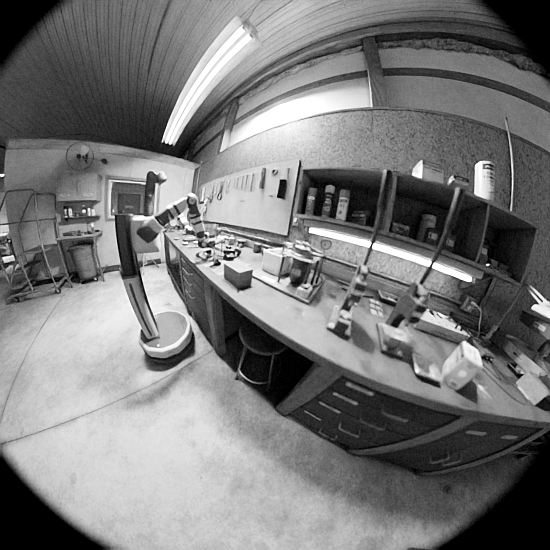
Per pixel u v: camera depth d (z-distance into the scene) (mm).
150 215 551
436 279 440
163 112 1456
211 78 434
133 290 513
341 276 873
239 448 264
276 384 742
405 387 133
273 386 722
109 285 1135
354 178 586
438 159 289
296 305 507
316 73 587
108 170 926
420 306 204
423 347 232
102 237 1197
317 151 814
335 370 252
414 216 503
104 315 704
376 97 369
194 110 800
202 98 652
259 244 1238
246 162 1310
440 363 144
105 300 875
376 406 182
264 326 396
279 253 931
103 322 633
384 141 488
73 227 681
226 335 1033
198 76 394
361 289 317
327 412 300
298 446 293
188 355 815
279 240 1200
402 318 283
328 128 697
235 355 959
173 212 514
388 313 473
